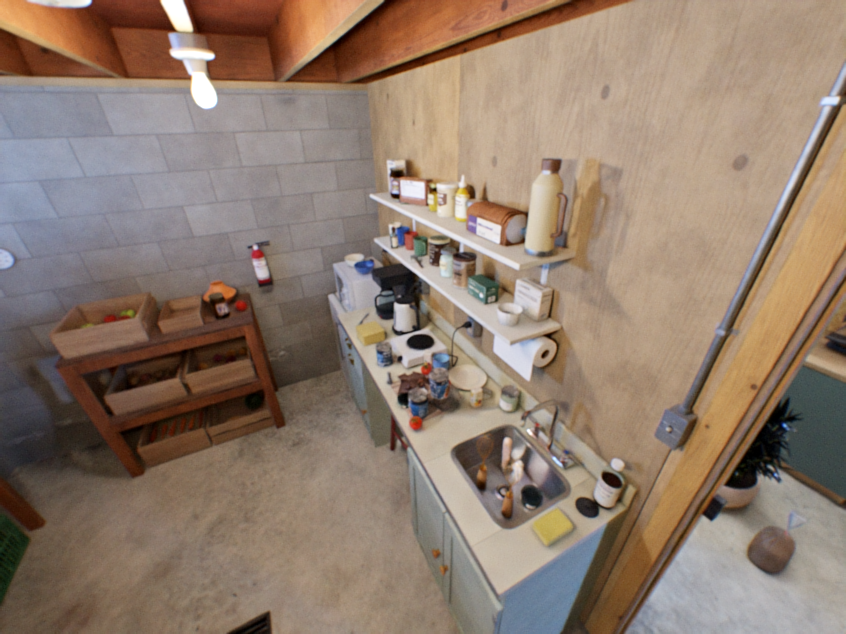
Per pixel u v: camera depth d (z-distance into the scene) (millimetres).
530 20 1340
